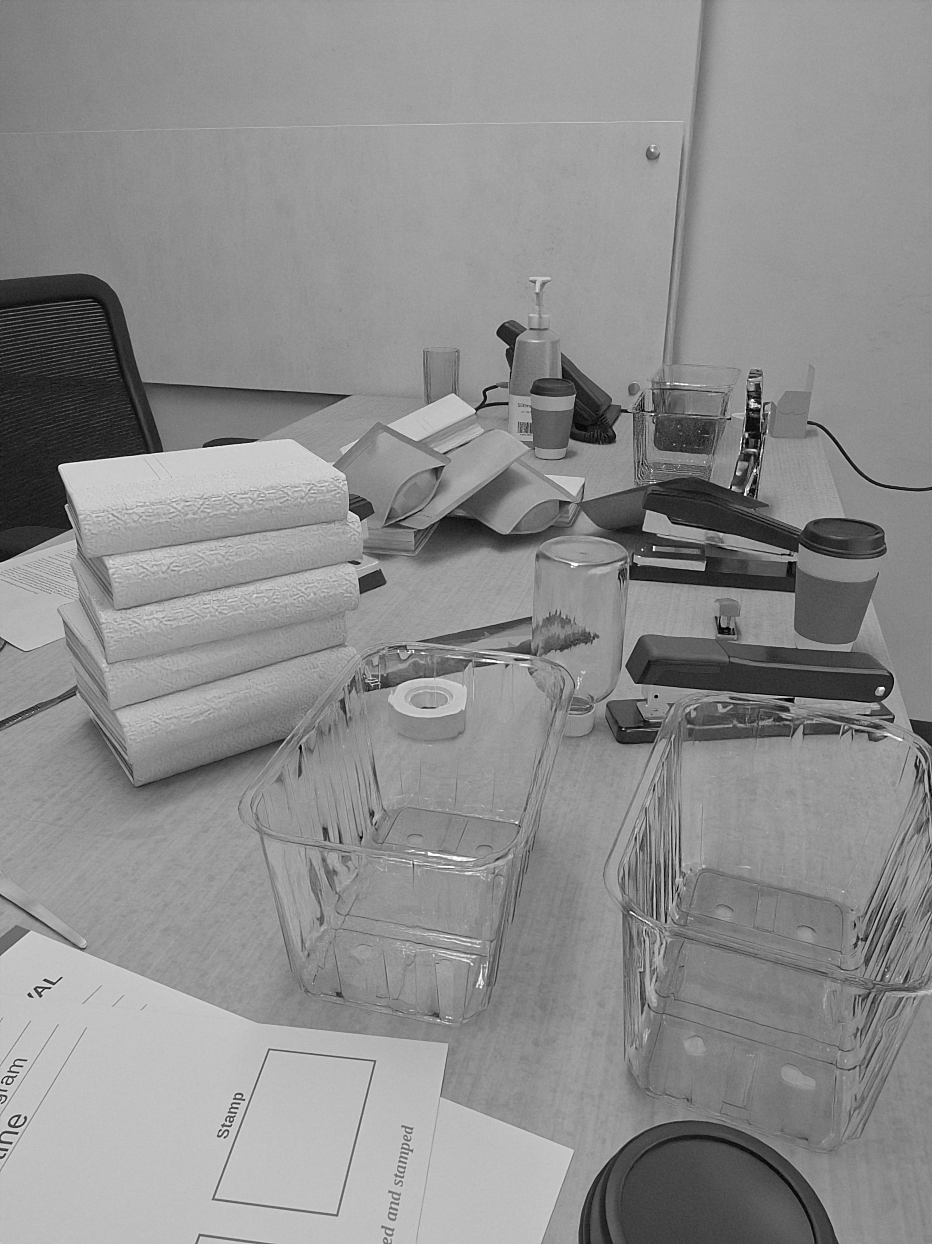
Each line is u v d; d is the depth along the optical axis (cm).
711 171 154.6
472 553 95.9
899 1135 35.8
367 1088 37.5
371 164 159.5
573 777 58.5
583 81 147.5
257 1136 35.5
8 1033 39.7
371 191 161.3
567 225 154.8
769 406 167.1
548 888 48.9
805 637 73.8
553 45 146.6
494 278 161.6
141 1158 34.6
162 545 53.4
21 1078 37.7
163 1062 38.5
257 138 163.0
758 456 106.9
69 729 63.3
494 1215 32.8
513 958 44.3
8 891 47.7
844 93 145.0
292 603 57.0
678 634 78.2
